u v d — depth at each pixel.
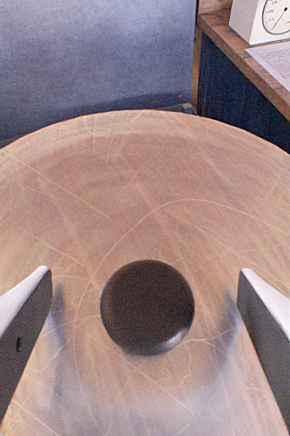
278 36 1.013
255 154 0.185
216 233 0.158
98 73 1.202
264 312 0.110
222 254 0.153
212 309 0.142
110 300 0.119
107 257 0.150
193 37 1.204
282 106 0.843
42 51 1.109
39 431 0.127
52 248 0.154
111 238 0.154
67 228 0.158
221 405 0.130
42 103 1.221
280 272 0.153
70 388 0.131
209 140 0.187
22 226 0.161
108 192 0.167
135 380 0.132
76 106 1.261
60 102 1.235
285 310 0.107
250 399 0.132
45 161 0.179
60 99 1.228
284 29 1.002
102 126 0.191
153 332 0.115
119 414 0.128
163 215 0.161
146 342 0.114
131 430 0.126
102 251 0.151
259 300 0.115
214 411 0.129
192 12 1.148
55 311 0.141
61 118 1.276
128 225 0.158
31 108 1.222
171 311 0.118
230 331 0.140
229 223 0.161
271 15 0.965
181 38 1.196
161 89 1.303
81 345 0.136
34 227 0.160
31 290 0.121
